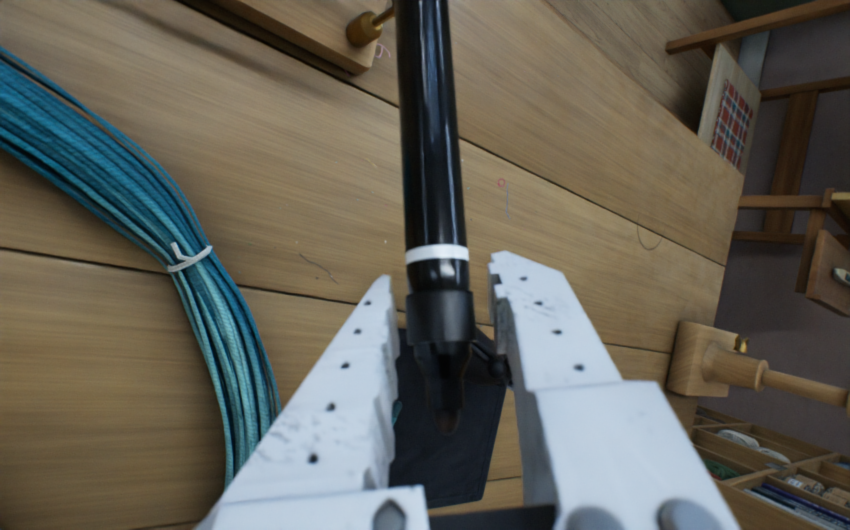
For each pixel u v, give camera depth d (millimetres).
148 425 260
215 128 264
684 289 639
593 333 86
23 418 227
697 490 51
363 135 320
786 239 1952
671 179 584
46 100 198
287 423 76
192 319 251
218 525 56
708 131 1845
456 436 404
